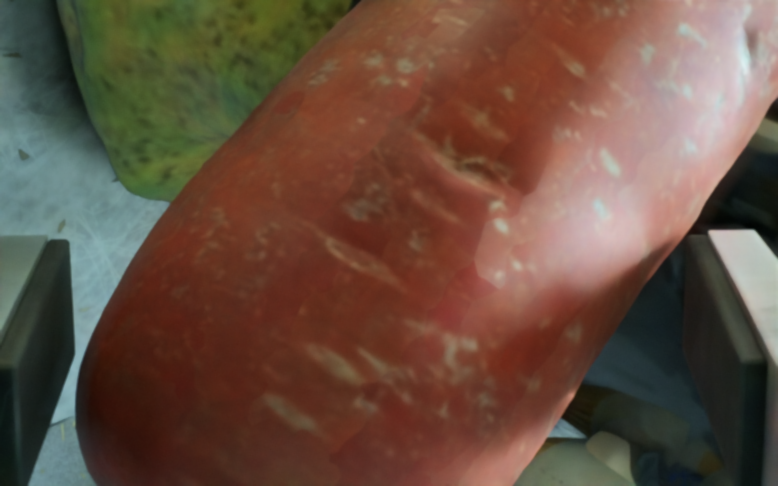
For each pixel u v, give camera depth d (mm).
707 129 194
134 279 184
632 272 191
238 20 407
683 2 192
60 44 451
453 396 177
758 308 178
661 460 339
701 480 334
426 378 175
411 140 180
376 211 177
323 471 173
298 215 178
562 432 376
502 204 180
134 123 437
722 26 194
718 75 194
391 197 178
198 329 175
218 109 419
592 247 185
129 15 419
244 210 180
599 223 186
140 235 480
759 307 179
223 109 417
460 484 179
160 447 175
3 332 175
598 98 186
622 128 187
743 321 177
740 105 198
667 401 330
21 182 457
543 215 182
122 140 440
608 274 188
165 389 175
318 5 395
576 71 185
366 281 175
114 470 180
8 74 446
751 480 172
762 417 171
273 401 172
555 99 184
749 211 315
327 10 393
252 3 405
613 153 186
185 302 177
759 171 317
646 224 191
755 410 170
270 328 174
